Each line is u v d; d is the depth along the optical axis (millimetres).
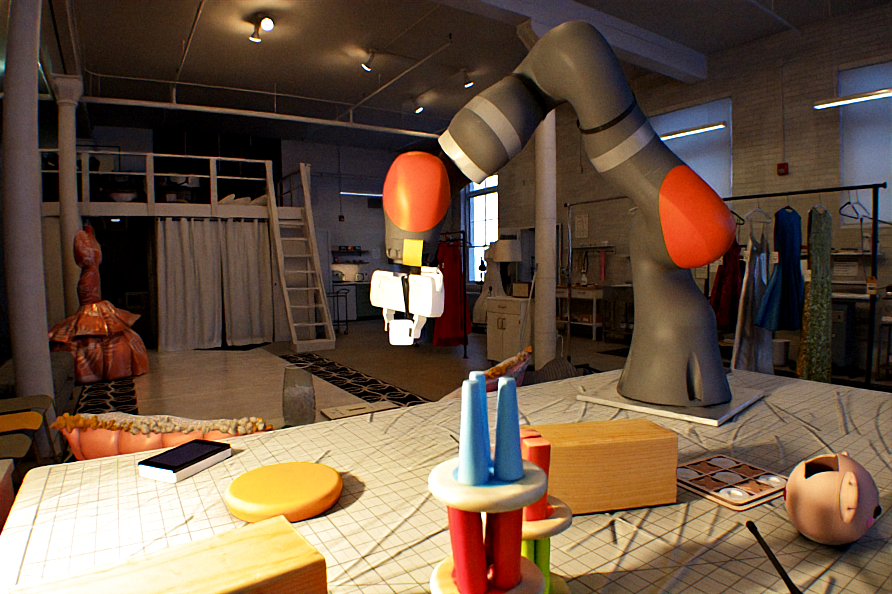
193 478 743
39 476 728
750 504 620
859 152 5583
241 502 613
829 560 486
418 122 10604
